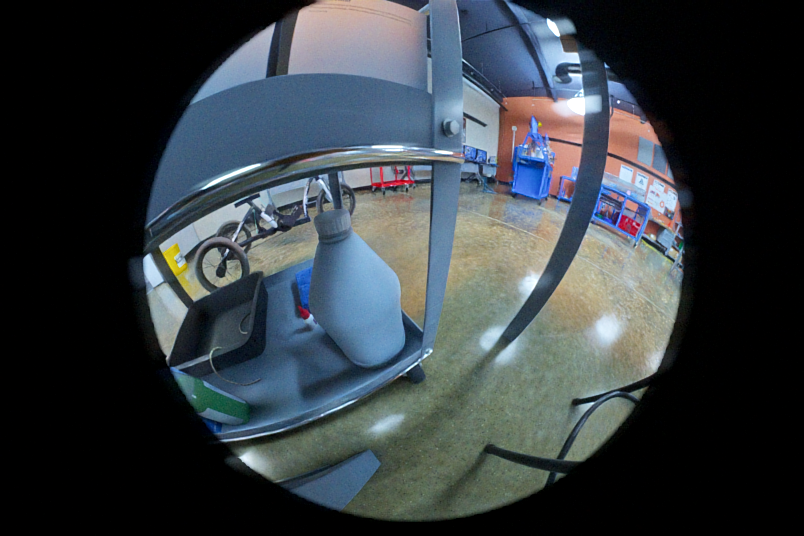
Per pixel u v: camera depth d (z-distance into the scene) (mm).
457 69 62
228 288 297
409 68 59
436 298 183
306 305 341
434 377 343
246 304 341
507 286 641
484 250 920
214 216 1241
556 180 4103
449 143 94
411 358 251
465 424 220
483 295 606
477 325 485
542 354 342
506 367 339
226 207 1377
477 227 1240
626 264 669
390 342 230
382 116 62
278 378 192
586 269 691
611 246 1009
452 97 74
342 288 158
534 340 394
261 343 230
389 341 225
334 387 212
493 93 3616
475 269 759
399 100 61
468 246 963
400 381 335
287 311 359
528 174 2353
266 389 159
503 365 347
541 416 179
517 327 381
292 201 2235
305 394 184
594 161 124
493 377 321
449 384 322
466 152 3998
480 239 1049
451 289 646
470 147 4047
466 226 1253
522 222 1419
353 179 2823
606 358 215
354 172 2764
